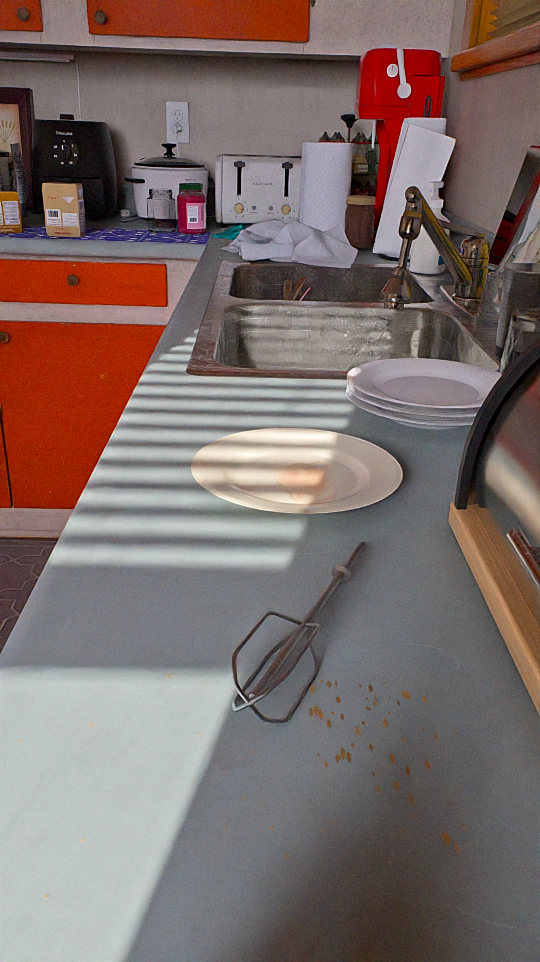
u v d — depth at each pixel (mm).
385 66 1783
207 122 2371
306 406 805
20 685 395
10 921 281
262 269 1627
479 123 1652
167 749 358
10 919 281
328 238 1696
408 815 327
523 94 1377
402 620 457
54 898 289
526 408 478
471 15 1673
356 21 1915
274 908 287
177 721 374
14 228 1936
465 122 1767
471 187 1699
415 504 600
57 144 2127
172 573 497
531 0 1447
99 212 2240
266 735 367
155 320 2003
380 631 446
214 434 725
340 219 1885
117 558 513
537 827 324
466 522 526
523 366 501
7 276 1936
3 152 2232
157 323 2007
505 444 486
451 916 287
